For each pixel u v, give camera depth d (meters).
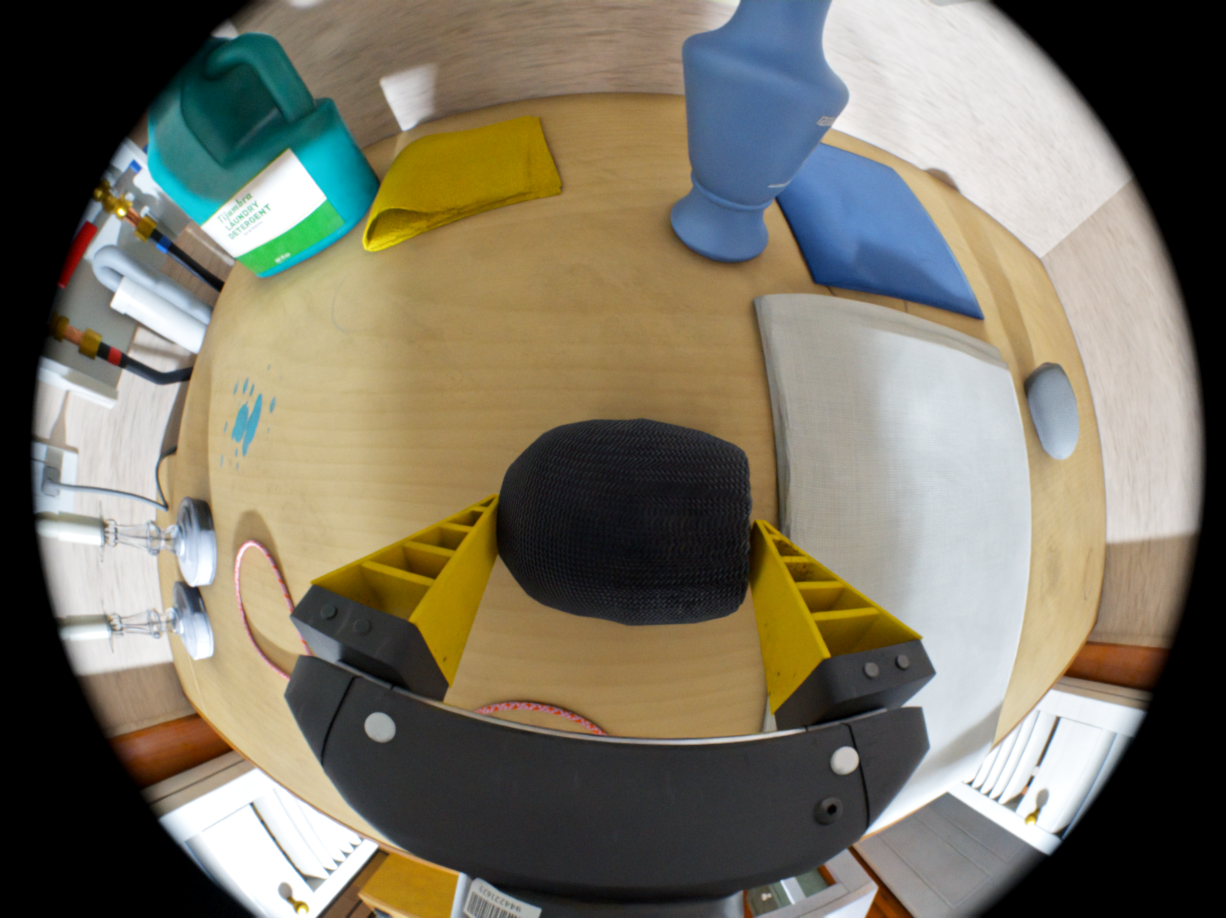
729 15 0.118
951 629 0.130
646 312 0.172
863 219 0.188
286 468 0.157
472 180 0.187
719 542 0.102
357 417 0.163
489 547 0.111
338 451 0.159
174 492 0.151
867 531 0.141
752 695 0.138
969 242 0.203
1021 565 0.129
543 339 0.169
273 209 0.121
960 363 0.155
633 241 0.181
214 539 0.144
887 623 0.072
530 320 0.171
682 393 0.164
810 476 0.148
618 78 0.211
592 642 0.144
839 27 0.090
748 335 0.170
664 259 0.179
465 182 0.187
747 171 0.111
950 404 0.152
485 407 0.163
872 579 0.136
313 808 0.102
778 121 0.078
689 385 0.165
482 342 0.169
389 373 0.167
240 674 0.125
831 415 0.149
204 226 0.088
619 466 0.109
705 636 0.144
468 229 0.185
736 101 0.076
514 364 0.167
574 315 0.172
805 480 0.148
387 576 0.076
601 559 0.099
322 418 0.163
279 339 0.175
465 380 0.166
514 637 0.144
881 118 0.186
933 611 0.133
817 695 0.059
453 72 0.172
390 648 0.056
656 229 0.183
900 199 0.199
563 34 0.151
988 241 0.210
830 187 0.194
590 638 0.144
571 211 0.187
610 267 0.178
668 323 0.171
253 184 0.089
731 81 0.068
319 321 0.176
